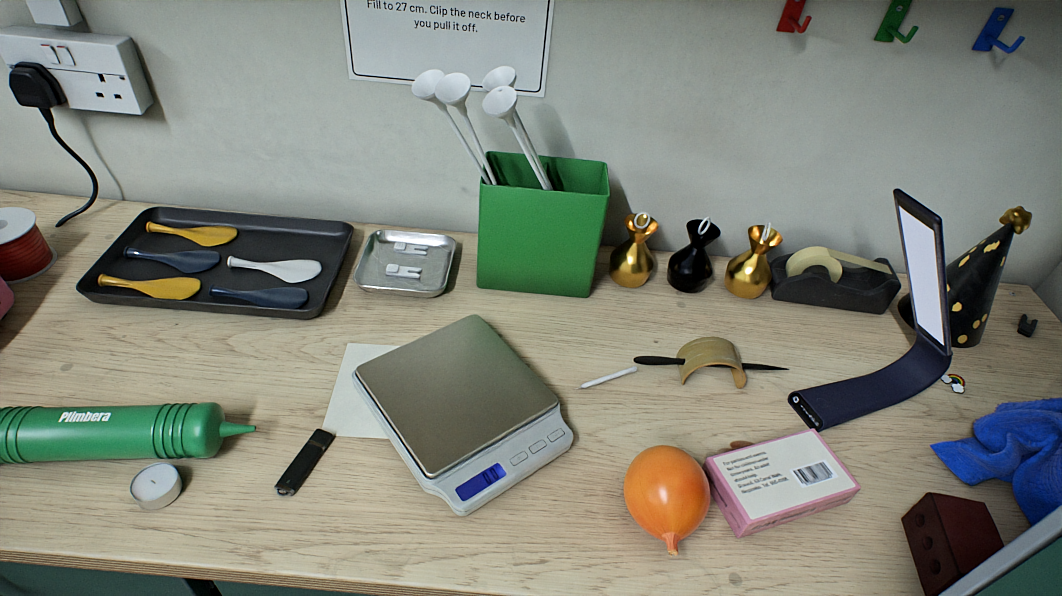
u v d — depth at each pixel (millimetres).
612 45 685
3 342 657
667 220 840
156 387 627
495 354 654
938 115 718
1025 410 599
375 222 872
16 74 689
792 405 670
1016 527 579
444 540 528
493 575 509
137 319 696
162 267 760
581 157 782
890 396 677
